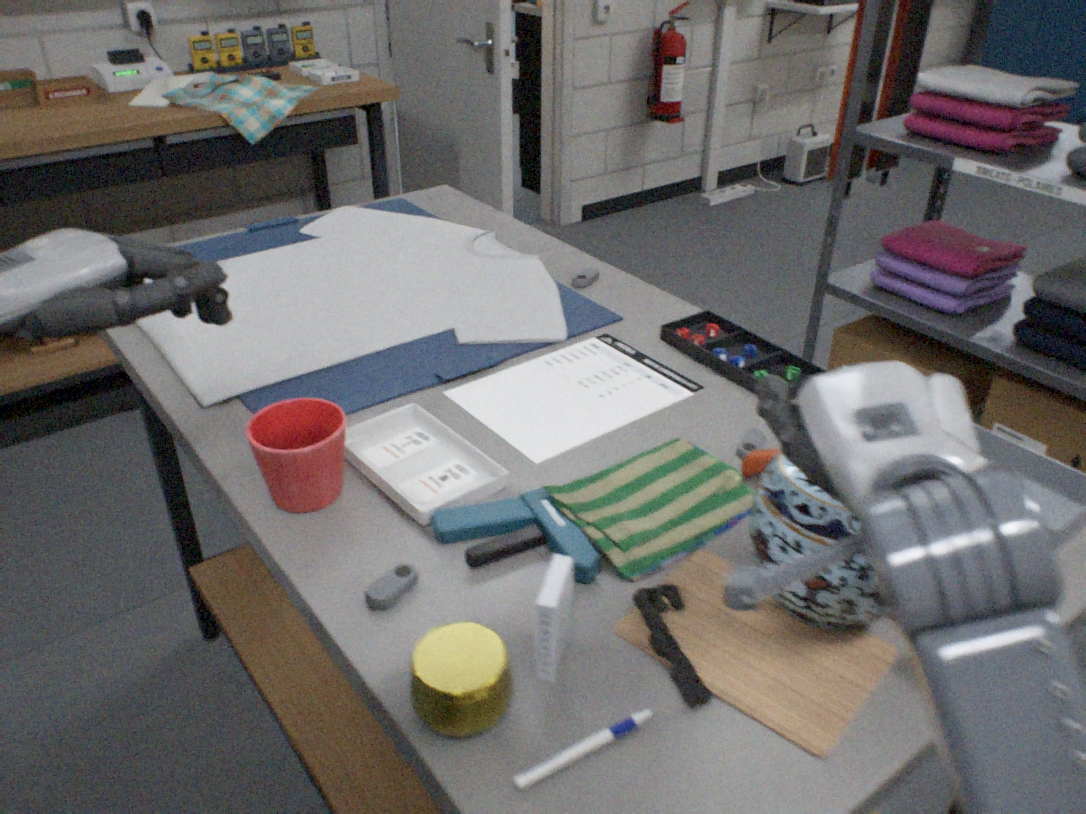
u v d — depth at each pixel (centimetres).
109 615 210.7
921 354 235.0
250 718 186.0
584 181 428.4
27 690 191.8
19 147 227.6
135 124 241.6
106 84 270.1
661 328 135.6
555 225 433.0
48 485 253.5
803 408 65.1
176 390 122.9
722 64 444.2
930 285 222.6
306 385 123.3
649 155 446.7
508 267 157.5
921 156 207.0
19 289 68.1
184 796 170.6
